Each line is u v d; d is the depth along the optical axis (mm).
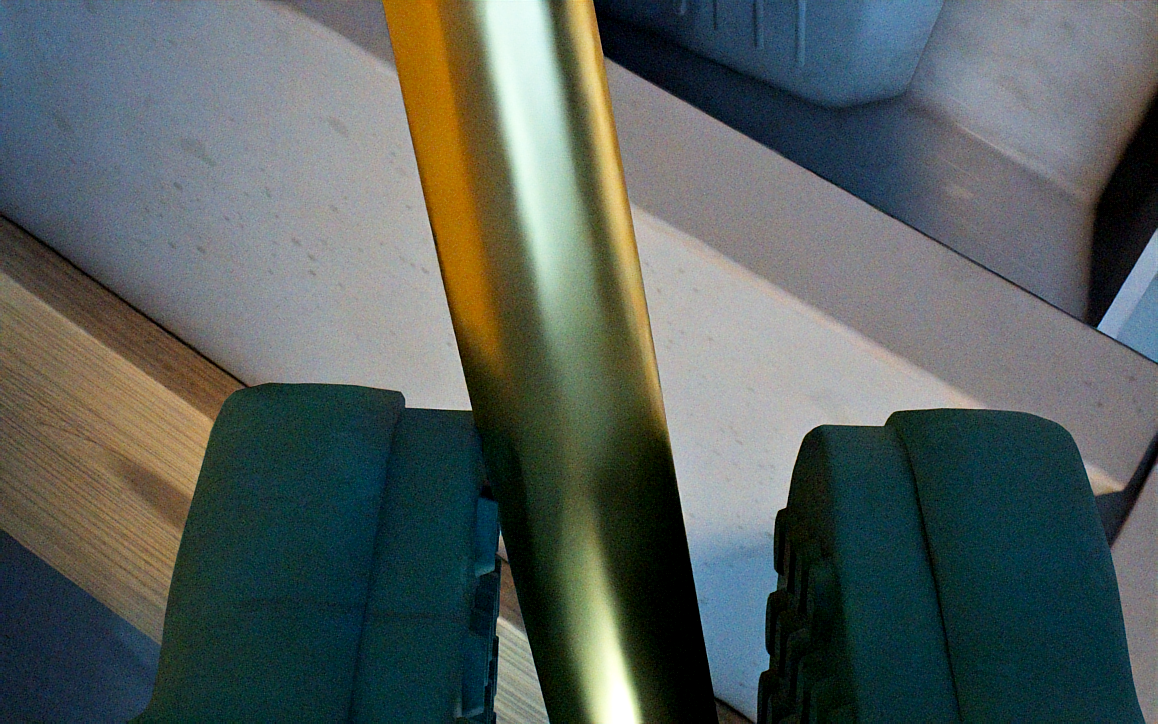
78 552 633
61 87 518
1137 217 853
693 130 446
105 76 505
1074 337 423
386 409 90
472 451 88
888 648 77
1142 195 857
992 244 860
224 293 532
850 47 862
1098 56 831
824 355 426
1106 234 862
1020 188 875
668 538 90
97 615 690
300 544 81
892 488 86
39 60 516
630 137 443
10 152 548
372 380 518
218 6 466
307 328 520
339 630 77
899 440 90
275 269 513
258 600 78
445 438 89
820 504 88
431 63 88
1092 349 422
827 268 428
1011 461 87
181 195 516
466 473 86
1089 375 418
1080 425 411
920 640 77
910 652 77
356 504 83
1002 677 75
